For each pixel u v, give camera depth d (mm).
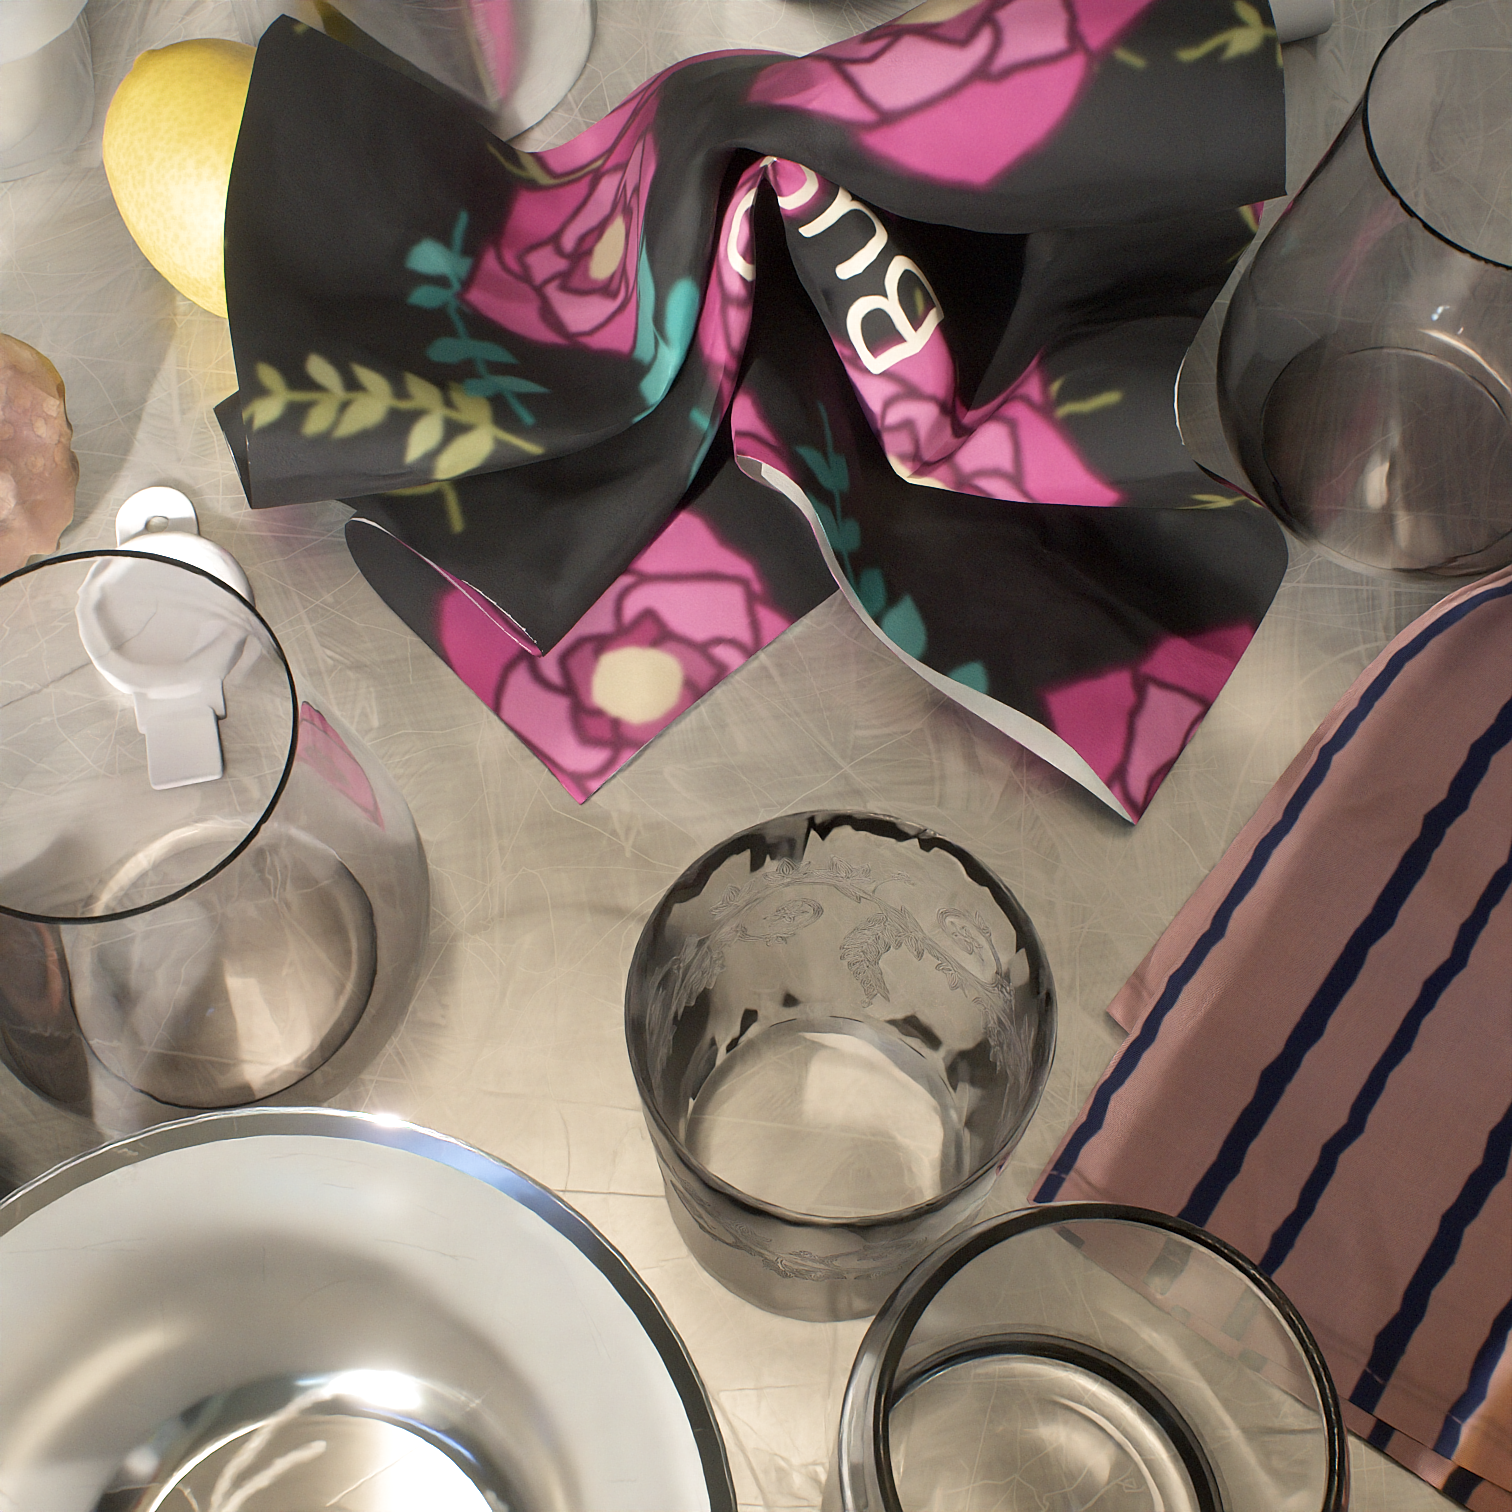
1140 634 550
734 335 528
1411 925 524
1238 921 528
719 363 528
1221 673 554
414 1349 486
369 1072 521
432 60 578
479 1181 446
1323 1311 499
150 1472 484
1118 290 564
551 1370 472
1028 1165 513
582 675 553
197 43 565
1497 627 546
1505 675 550
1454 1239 503
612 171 593
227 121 551
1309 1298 500
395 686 556
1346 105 620
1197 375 589
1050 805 545
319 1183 463
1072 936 533
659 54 626
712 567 564
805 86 519
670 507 530
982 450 539
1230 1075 516
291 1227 473
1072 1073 521
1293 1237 504
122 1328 475
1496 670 550
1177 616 558
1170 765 542
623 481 530
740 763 549
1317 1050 518
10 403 542
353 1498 484
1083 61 515
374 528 561
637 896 536
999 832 542
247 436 523
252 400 523
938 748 550
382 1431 489
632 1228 508
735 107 520
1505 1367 494
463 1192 453
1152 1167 510
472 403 537
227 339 592
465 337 560
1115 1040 524
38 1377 467
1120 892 537
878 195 525
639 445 541
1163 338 527
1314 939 527
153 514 572
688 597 560
